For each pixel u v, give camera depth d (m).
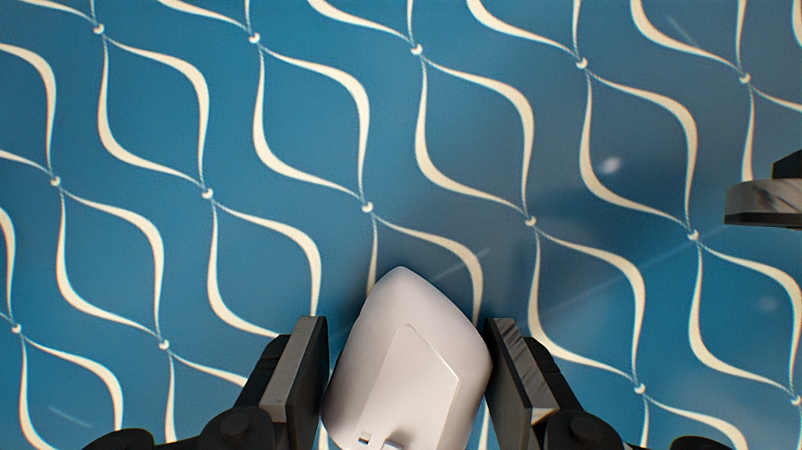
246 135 0.120
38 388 0.125
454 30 0.117
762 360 0.118
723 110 0.116
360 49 0.118
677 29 0.116
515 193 0.119
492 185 0.119
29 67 0.121
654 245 0.118
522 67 0.117
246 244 0.121
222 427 0.068
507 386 0.087
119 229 0.122
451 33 0.118
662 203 0.118
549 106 0.117
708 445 0.063
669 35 0.116
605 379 0.120
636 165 0.117
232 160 0.121
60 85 0.121
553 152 0.118
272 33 0.119
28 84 0.121
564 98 0.117
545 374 0.091
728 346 0.118
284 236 0.121
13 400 0.125
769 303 0.118
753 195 0.061
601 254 0.119
